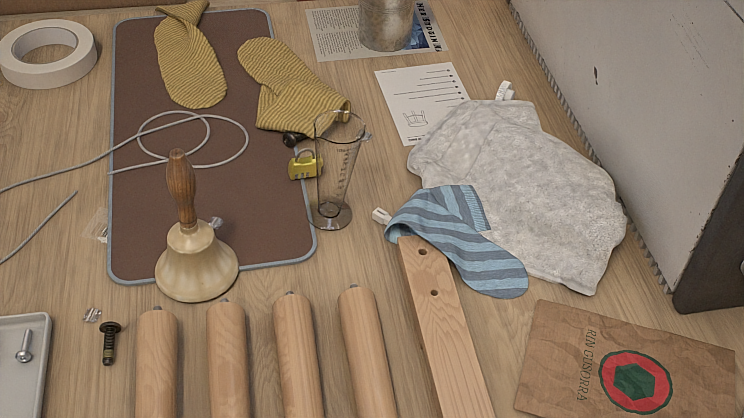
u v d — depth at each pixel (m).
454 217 0.856
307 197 0.884
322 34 1.105
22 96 0.995
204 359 0.742
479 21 1.138
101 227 0.850
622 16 0.832
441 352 0.729
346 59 1.067
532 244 0.843
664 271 0.806
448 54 1.082
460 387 0.704
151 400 0.675
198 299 0.779
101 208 0.869
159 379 0.689
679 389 0.730
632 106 0.833
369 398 0.684
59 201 0.874
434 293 0.783
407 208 0.838
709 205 0.714
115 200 0.872
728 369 0.747
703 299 0.775
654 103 0.788
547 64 1.044
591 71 0.919
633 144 0.840
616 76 0.860
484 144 0.926
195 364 0.738
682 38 0.727
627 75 0.836
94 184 0.894
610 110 0.883
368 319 0.737
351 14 1.141
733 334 0.778
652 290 0.813
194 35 1.047
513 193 0.860
